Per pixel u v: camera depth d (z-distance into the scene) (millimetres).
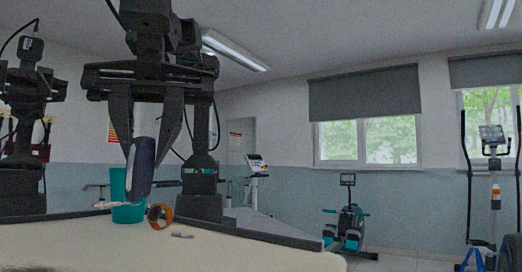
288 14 2370
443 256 2722
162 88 301
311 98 3846
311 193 3714
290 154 3961
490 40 2561
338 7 2228
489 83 2628
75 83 3033
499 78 2570
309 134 3822
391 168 3123
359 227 2851
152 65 293
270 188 4095
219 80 4334
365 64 3470
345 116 3538
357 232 2495
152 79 313
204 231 436
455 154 2787
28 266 238
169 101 282
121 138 265
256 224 717
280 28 2628
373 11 2256
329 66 3637
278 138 4105
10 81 416
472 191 2649
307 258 315
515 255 1240
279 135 4101
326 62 3495
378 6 2174
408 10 2194
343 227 2738
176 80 321
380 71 3342
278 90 4195
